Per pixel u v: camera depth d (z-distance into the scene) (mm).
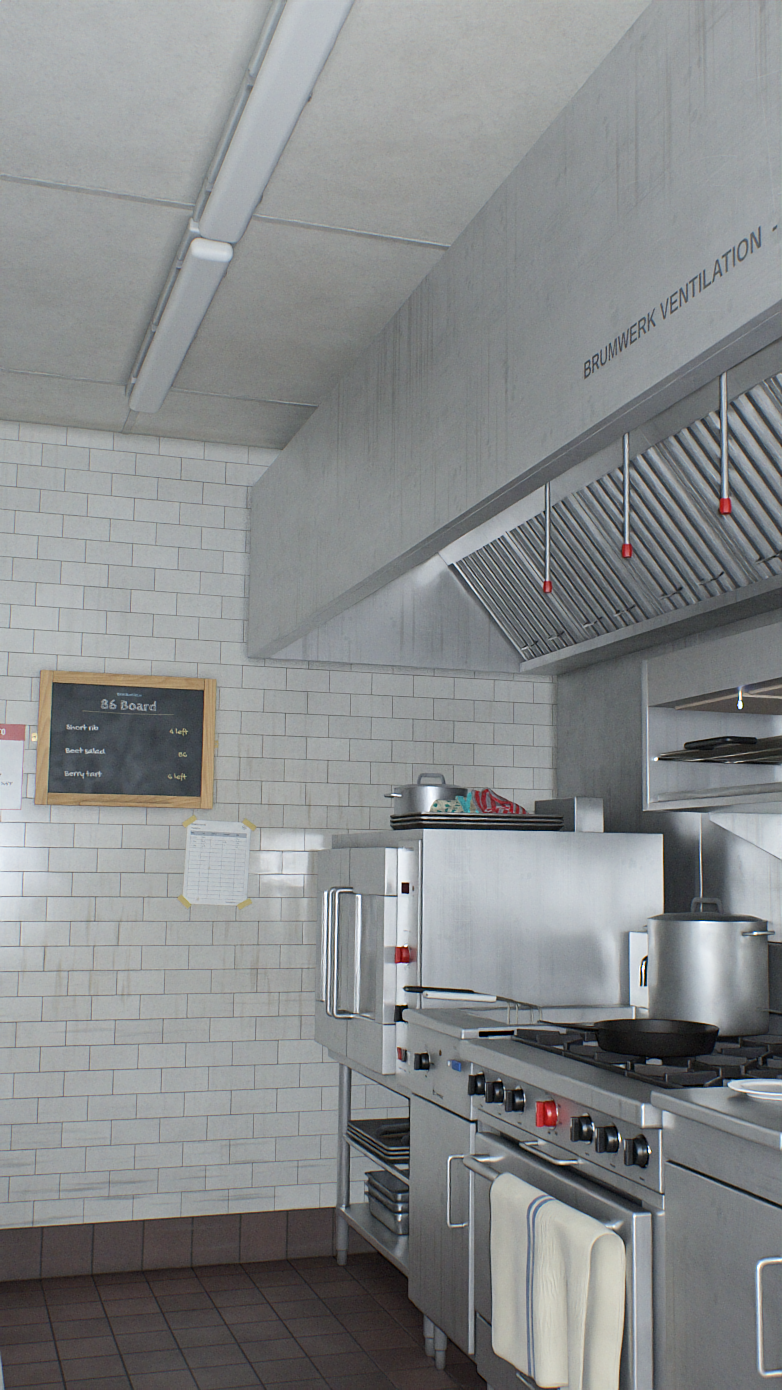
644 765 3472
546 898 3920
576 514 4115
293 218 3143
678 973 3229
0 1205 4333
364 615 4886
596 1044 3387
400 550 3161
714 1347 2224
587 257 2272
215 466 4818
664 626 4050
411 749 4927
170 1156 4511
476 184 2976
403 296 3566
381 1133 4374
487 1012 3736
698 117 1942
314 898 4757
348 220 3150
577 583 4385
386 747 4899
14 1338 3798
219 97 2651
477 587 4969
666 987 3250
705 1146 2280
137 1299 4150
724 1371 2193
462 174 2934
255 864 4706
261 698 4777
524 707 5083
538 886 3917
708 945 3206
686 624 4013
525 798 5043
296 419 4561
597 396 2210
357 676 4895
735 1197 2188
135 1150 4479
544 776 5077
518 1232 2733
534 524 4361
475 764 4997
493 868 3880
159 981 4562
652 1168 2444
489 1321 3061
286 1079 4657
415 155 2858
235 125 2678
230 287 3523
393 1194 4229
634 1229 2463
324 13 2244
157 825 4617
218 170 2853
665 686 3389
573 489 3995
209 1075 4579
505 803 4094
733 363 1941
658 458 3627
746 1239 2153
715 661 3172
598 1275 2511
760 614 3838
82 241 3272
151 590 4699
